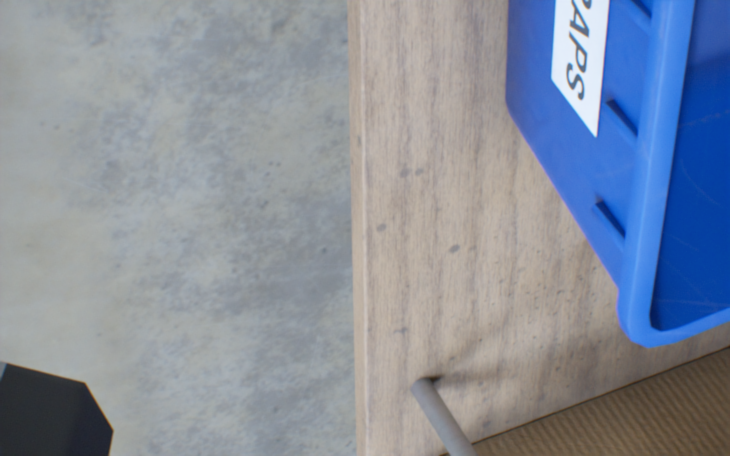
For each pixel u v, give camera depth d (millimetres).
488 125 793
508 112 787
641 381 1034
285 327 1139
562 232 884
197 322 1092
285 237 1073
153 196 990
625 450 987
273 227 1060
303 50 963
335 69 986
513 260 881
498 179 826
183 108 951
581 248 903
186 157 980
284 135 1006
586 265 917
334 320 1159
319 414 1232
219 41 928
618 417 1009
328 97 1000
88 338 1053
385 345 881
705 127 790
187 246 1035
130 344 1076
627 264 652
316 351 1175
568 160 712
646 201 616
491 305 901
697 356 1050
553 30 685
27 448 62
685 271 717
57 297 1013
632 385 1032
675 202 750
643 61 597
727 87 813
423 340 895
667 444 991
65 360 1057
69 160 938
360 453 965
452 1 723
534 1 698
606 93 644
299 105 993
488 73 767
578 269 916
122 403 1115
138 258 1022
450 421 892
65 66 889
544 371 975
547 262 897
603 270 928
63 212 965
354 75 740
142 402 1124
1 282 981
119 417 1124
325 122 1014
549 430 1002
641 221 625
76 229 979
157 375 1111
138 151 958
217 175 1003
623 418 1009
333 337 1173
